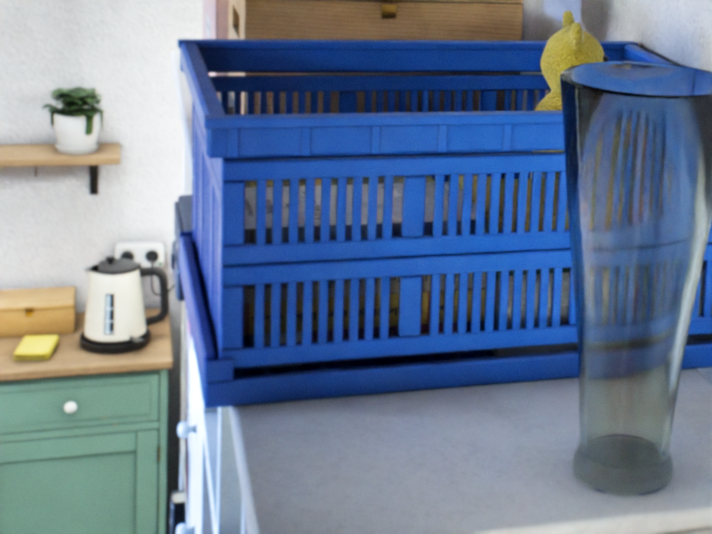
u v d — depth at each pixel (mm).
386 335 1211
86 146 4013
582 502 1052
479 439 1142
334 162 1163
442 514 1023
